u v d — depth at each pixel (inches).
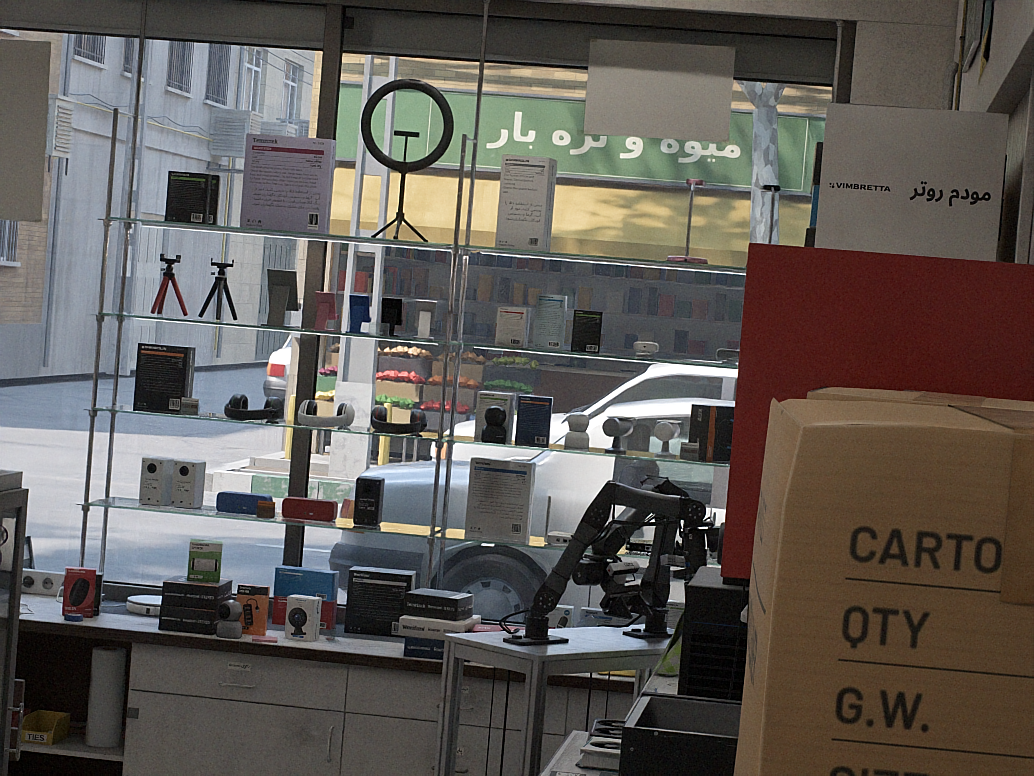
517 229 306.60
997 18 188.68
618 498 256.75
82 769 321.13
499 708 293.08
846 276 93.13
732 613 197.87
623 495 256.74
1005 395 92.49
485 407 308.83
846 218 131.52
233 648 296.39
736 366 299.44
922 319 92.81
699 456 303.94
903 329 92.91
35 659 321.60
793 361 93.46
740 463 93.82
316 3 318.17
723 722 188.06
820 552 32.26
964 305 92.60
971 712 32.19
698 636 198.26
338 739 295.76
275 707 296.69
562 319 307.83
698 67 312.06
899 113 130.93
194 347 316.54
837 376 93.27
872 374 93.10
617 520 256.00
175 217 311.52
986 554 32.11
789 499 32.30
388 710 294.89
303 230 312.68
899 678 32.24
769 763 32.38
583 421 307.52
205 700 297.83
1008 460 32.06
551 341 308.07
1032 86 123.60
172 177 311.42
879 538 32.20
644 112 313.12
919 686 32.22
